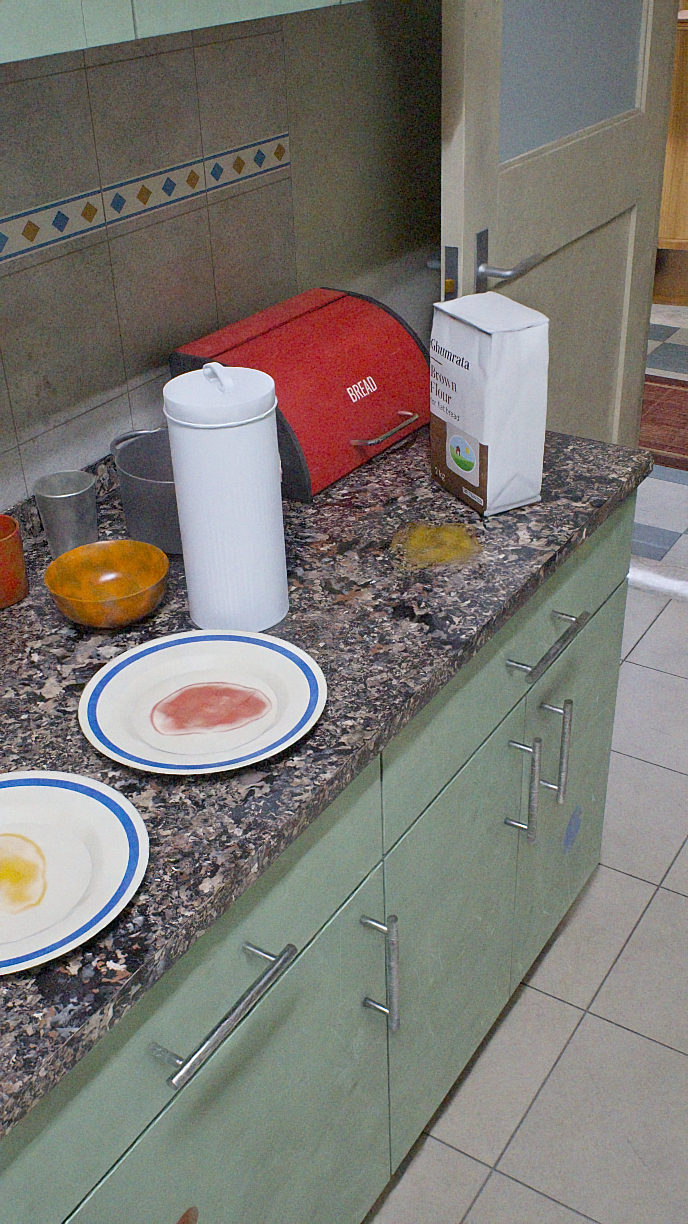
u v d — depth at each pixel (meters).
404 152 2.034
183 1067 0.949
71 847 1.009
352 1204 1.474
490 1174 1.694
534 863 1.741
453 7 1.711
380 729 1.142
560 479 1.590
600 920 2.098
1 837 1.023
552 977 1.993
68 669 1.247
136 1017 0.944
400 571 1.396
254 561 1.251
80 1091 0.904
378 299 2.087
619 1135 1.735
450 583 1.368
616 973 1.994
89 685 1.184
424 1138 1.745
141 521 1.441
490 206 1.925
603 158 2.263
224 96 1.600
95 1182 0.956
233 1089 1.119
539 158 2.030
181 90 1.528
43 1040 0.843
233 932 1.040
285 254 1.808
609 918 2.101
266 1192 1.244
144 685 1.202
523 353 1.409
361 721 1.150
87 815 1.026
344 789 1.110
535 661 1.516
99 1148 0.948
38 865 0.991
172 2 1.049
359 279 2.019
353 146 1.902
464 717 1.363
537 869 1.762
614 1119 1.758
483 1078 1.829
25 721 1.171
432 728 1.293
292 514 1.532
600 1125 1.751
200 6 1.080
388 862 1.287
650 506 3.450
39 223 1.388
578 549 1.544
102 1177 0.970
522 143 2.002
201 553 1.248
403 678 1.209
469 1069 1.844
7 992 0.881
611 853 2.240
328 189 1.875
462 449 1.499
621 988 1.967
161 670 1.219
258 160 1.695
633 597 3.024
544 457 1.652
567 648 1.611
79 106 1.392
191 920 0.942
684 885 2.161
